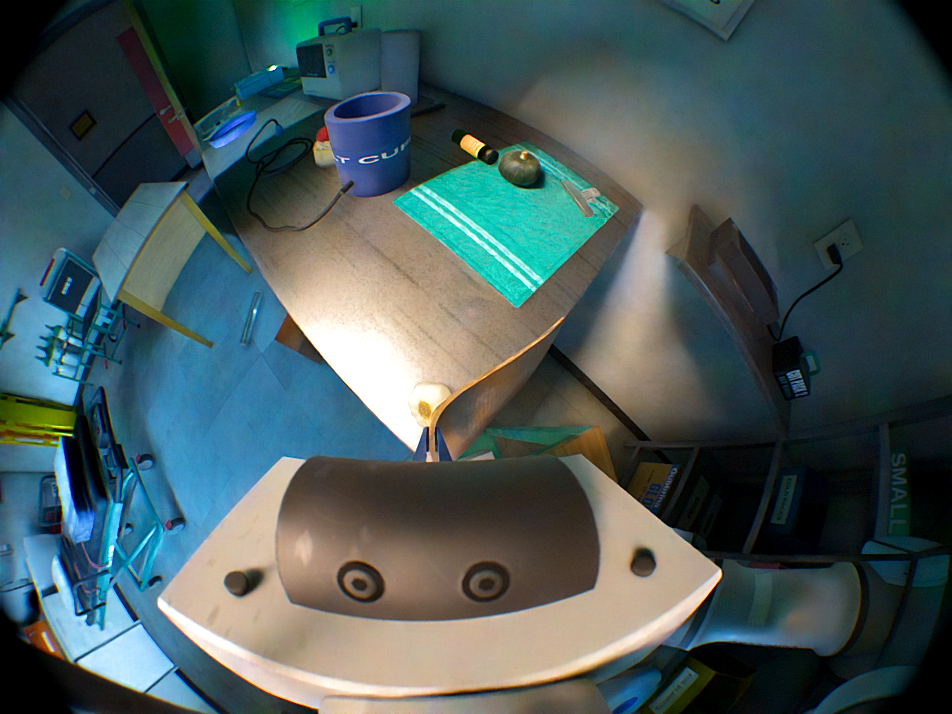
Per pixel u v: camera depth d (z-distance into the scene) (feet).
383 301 0.948
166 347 2.789
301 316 0.871
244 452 2.870
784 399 0.893
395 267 0.996
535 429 1.704
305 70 1.045
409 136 0.918
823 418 0.891
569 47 0.819
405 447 3.482
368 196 1.070
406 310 0.955
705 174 0.976
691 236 0.997
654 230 1.597
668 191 1.279
